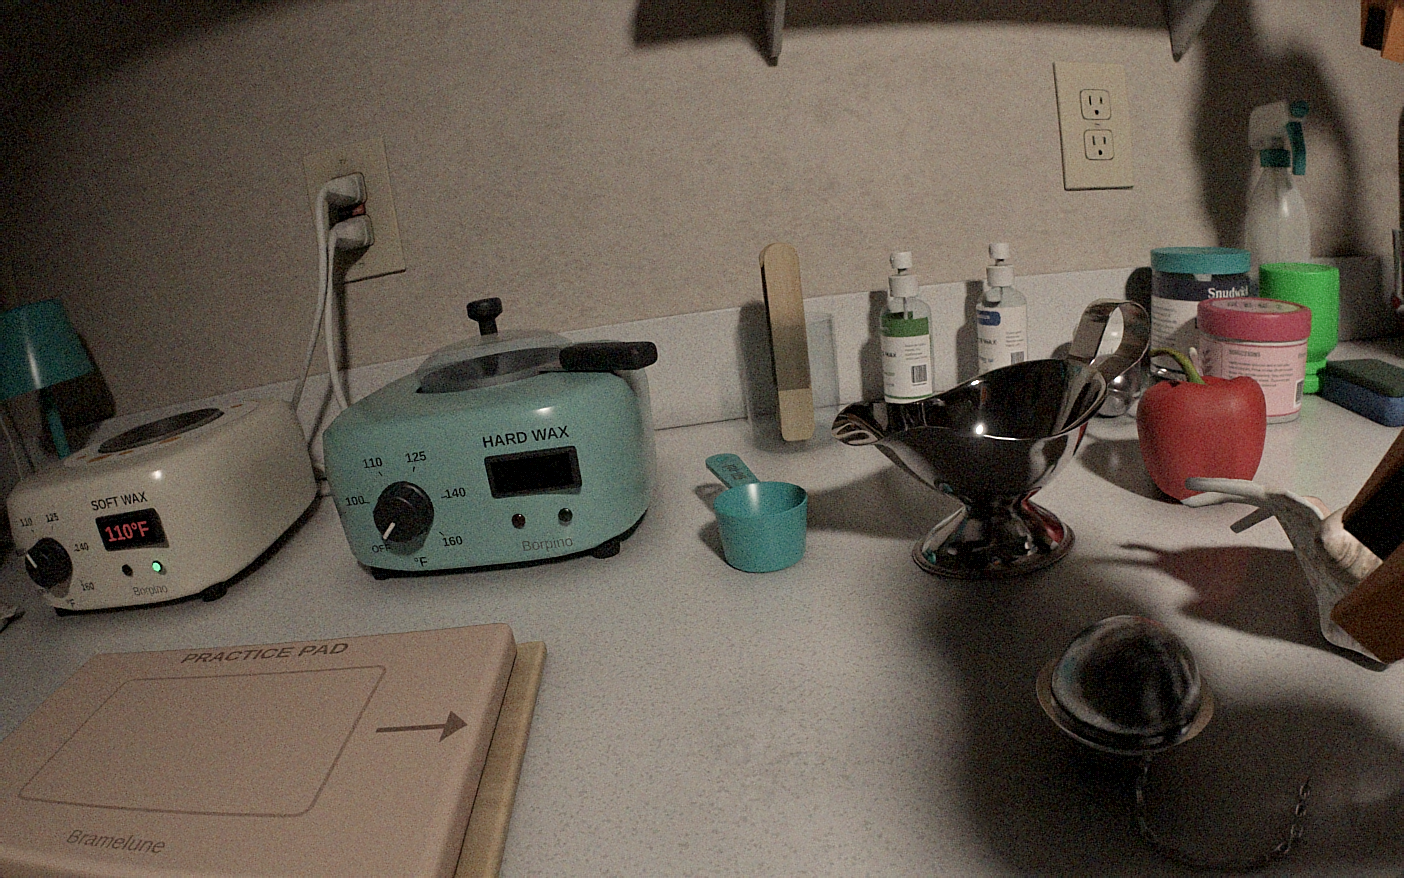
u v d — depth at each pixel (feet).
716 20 1.880
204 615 1.332
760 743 0.825
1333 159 1.991
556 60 1.902
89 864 0.570
